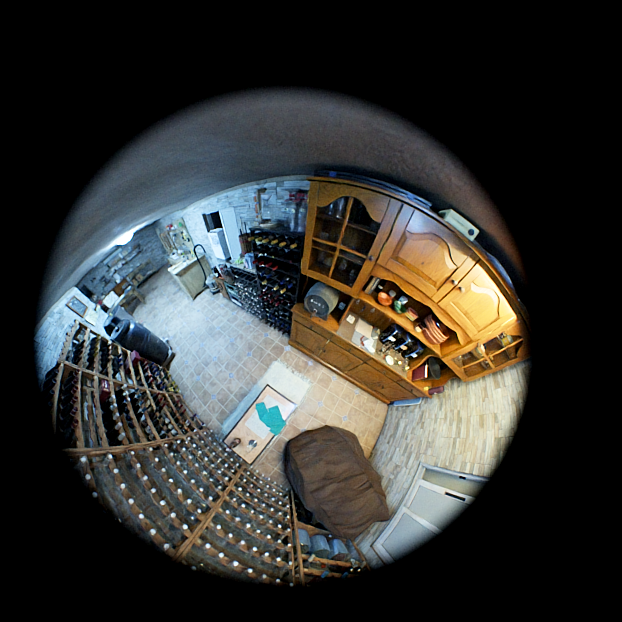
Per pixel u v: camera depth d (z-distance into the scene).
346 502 0.439
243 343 1.986
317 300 0.995
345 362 1.386
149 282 3.520
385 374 1.044
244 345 1.966
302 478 0.770
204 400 1.483
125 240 0.616
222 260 1.971
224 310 2.370
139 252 2.760
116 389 0.546
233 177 0.435
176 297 2.706
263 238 0.894
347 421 1.359
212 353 1.879
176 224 1.734
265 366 1.793
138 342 1.112
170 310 2.446
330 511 0.412
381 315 1.016
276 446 1.221
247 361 1.827
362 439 1.197
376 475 0.603
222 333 2.083
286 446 1.205
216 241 1.640
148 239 2.859
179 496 0.248
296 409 1.481
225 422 1.344
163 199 0.346
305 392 1.589
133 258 2.709
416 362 0.799
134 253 2.600
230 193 0.820
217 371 1.727
